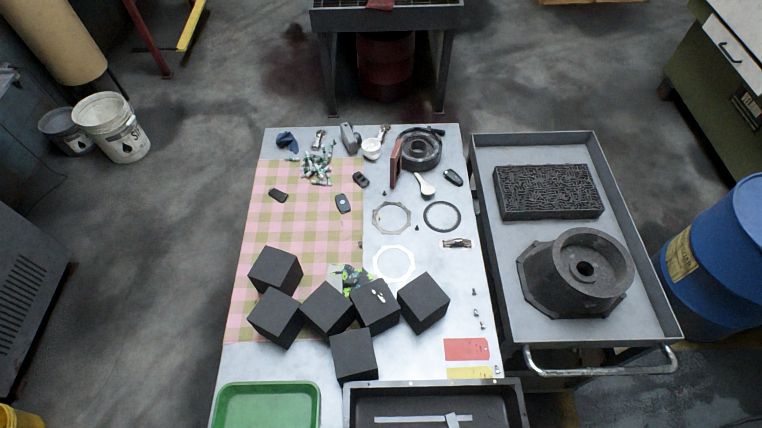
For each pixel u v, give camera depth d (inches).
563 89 117.85
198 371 75.63
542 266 46.22
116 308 82.90
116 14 137.49
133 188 100.28
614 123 109.77
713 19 90.69
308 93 118.80
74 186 100.97
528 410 71.01
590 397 71.99
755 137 87.10
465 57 127.07
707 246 64.47
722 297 64.96
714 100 97.43
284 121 112.54
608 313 46.38
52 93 109.50
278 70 125.04
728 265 61.54
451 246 49.27
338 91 119.07
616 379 73.58
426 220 51.49
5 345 70.08
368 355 37.75
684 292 70.56
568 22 136.58
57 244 81.91
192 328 80.28
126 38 136.18
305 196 53.96
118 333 79.99
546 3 142.24
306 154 56.01
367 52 104.07
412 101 116.07
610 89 117.47
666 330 45.26
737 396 71.65
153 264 88.39
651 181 98.56
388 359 42.08
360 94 118.15
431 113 113.15
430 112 113.38
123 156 102.17
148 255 89.66
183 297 83.98
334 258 48.73
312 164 56.53
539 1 141.64
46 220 95.40
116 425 70.87
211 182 100.89
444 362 41.81
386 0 88.24
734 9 84.73
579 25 135.49
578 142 61.70
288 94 118.72
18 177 98.54
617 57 125.68
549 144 61.96
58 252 82.12
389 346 42.82
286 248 49.62
